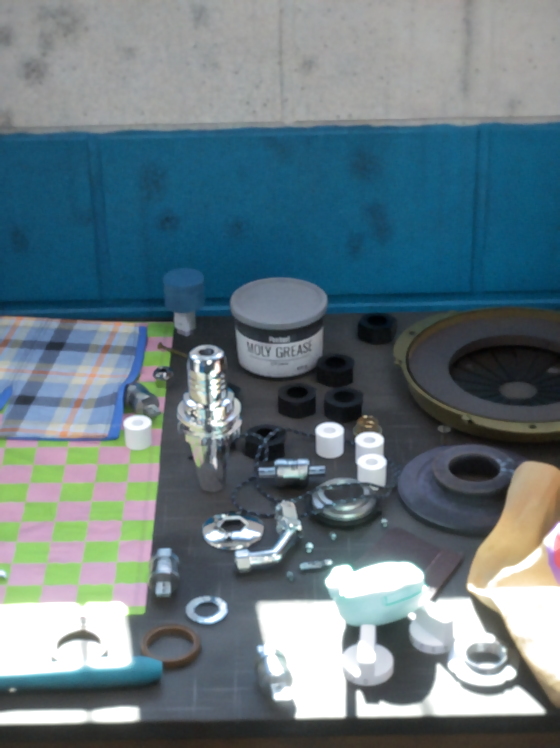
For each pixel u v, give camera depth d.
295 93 1.822
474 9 1.774
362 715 1.331
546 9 1.774
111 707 1.345
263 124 1.844
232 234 1.912
